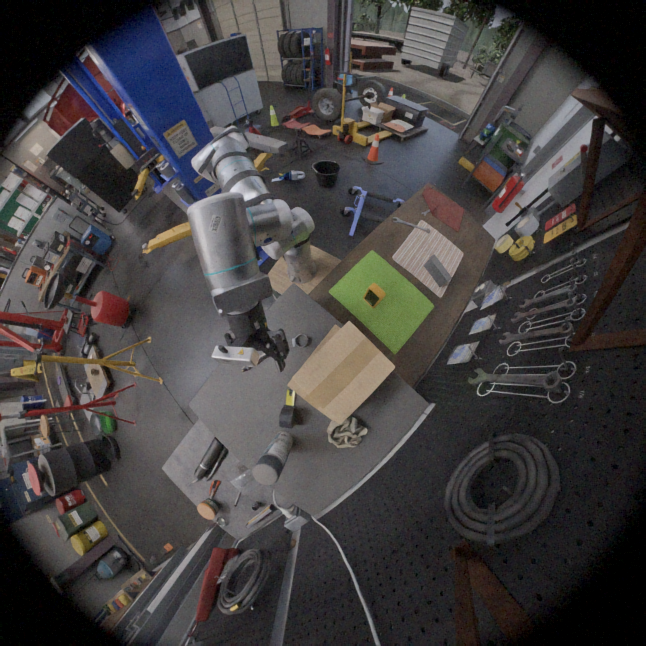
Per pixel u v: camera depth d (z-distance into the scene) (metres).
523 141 1.146
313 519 0.505
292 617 0.156
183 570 0.631
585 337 0.157
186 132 0.510
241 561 0.359
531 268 0.472
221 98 1.764
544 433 0.167
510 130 1.203
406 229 0.949
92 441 1.399
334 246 1.912
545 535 0.071
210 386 0.614
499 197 1.037
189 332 1.790
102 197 1.578
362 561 0.236
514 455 0.163
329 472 0.564
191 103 0.403
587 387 0.130
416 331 0.858
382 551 0.234
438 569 0.133
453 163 2.244
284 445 0.492
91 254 1.827
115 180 1.587
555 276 0.306
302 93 2.849
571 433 0.123
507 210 1.061
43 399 1.576
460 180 2.156
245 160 0.347
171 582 0.537
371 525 0.329
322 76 2.597
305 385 0.425
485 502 0.176
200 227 0.229
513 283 0.564
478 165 1.610
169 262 1.939
